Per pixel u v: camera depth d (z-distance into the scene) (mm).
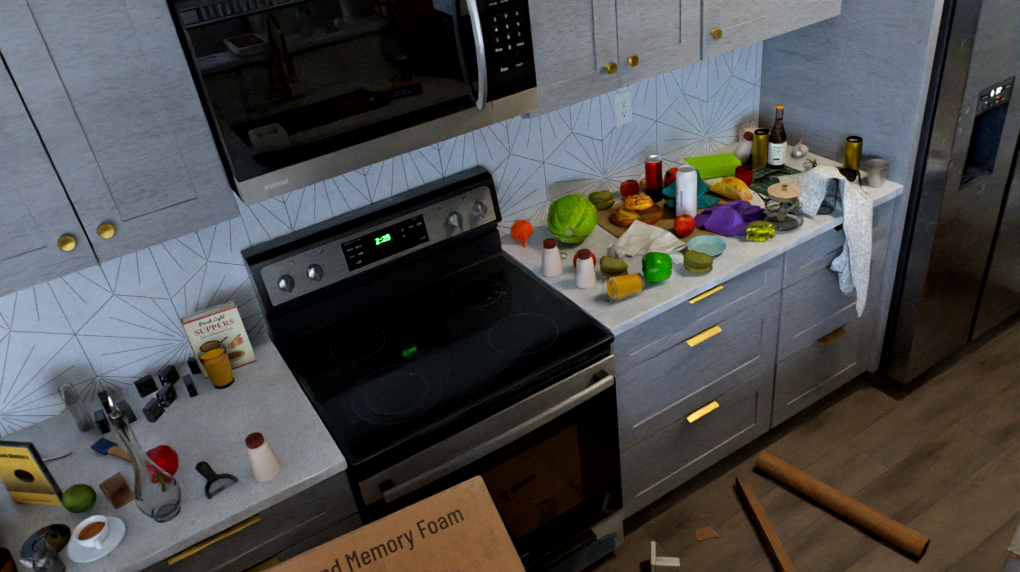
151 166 1606
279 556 1820
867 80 2541
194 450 1864
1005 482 2634
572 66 2060
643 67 2181
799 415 3006
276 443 1853
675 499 2730
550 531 2284
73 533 1611
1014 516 2518
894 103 2488
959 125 2394
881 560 2437
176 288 2067
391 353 2104
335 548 1523
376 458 1793
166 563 1661
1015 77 2453
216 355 2027
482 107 1845
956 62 2316
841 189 2403
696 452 2614
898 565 2416
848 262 2511
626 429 2340
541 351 2037
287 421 1916
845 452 2824
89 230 1587
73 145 1508
